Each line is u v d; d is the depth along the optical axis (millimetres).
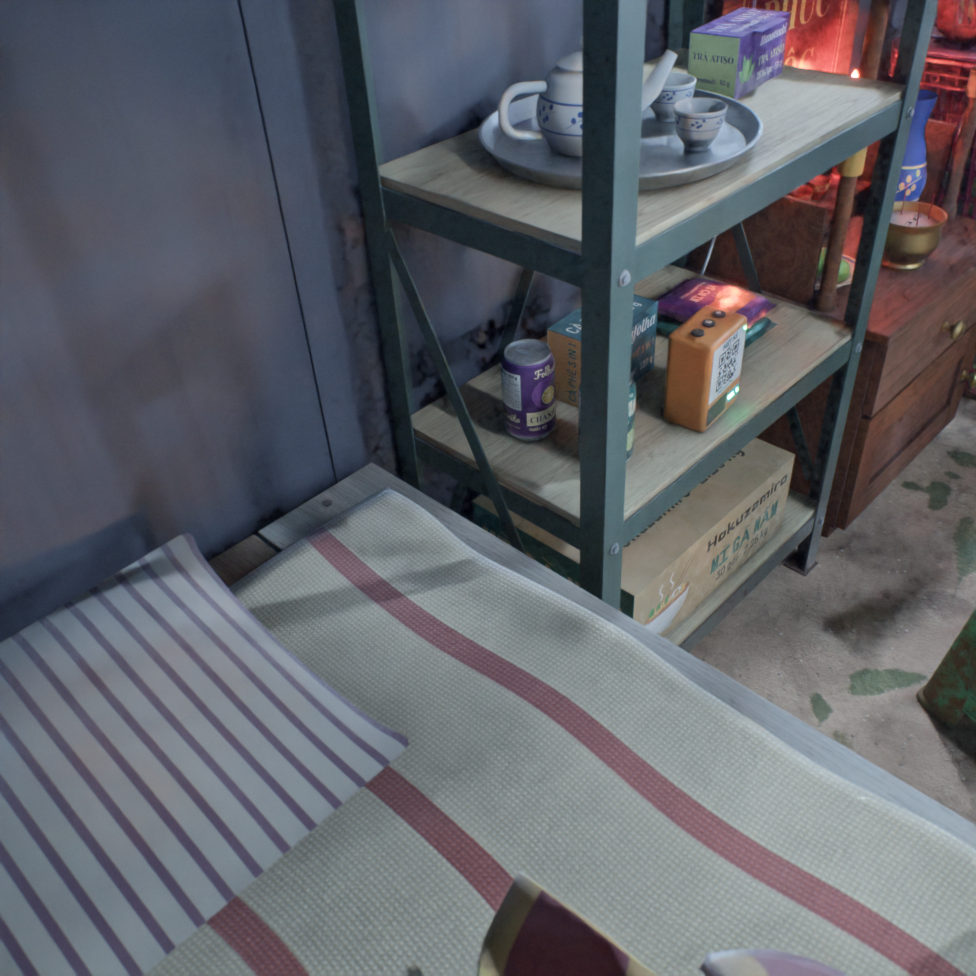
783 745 826
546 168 987
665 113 1065
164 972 701
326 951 705
